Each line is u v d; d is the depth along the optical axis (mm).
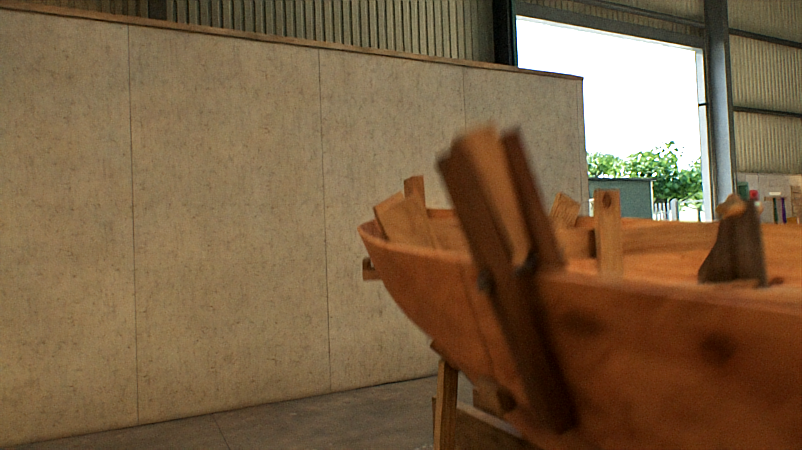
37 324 3062
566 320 467
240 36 3614
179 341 3382
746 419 331
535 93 4717
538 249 491
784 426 310
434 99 4267
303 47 3815
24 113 3077
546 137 4751
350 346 3874
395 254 879
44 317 3078
